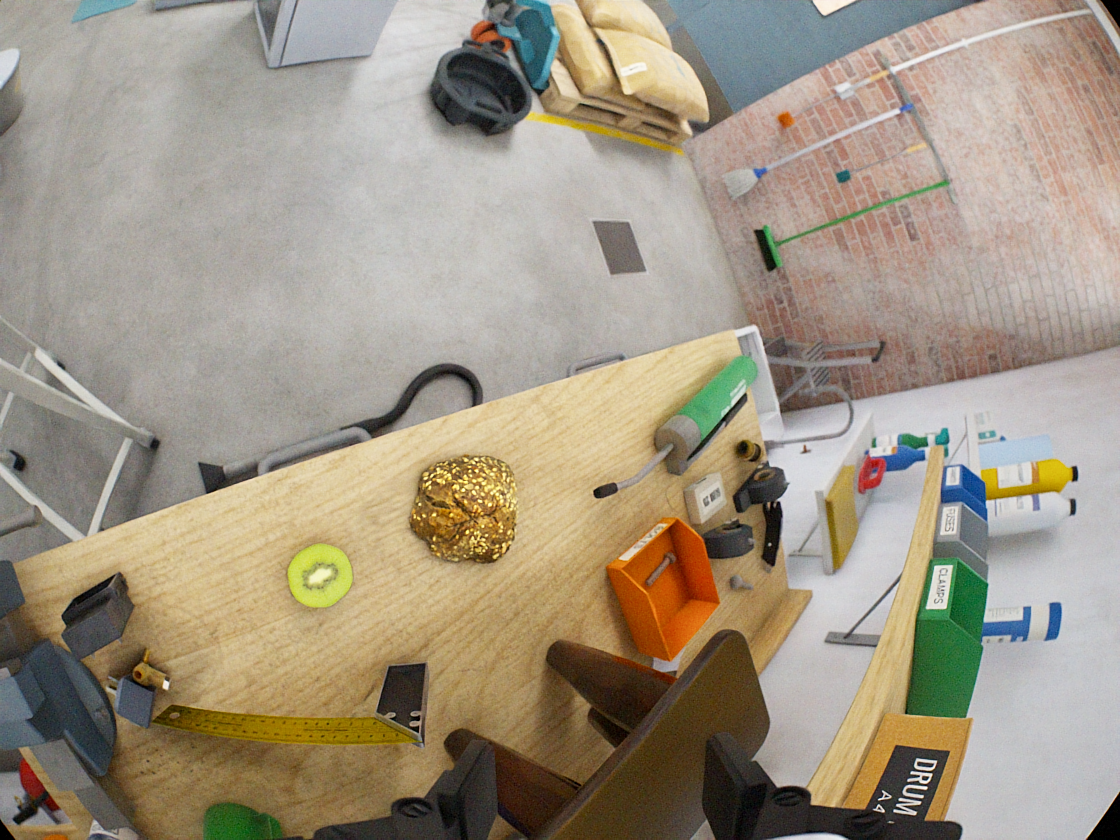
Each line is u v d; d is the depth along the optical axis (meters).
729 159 2.449
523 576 0.473
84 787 0.100
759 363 2.134
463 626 0.422
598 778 0.251
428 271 1.434
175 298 0.926
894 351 2.005
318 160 1.224
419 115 1.480
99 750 0.143
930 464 0.487
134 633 0.228
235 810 0.220
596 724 0.467
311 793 0.284
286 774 0.276
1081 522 0.418
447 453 0.444
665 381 0.665
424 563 0.410
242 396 1.034
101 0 0.508
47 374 0.644
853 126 1.761
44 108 0.499
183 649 0.255
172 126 0.889
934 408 1.540
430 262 1.443
